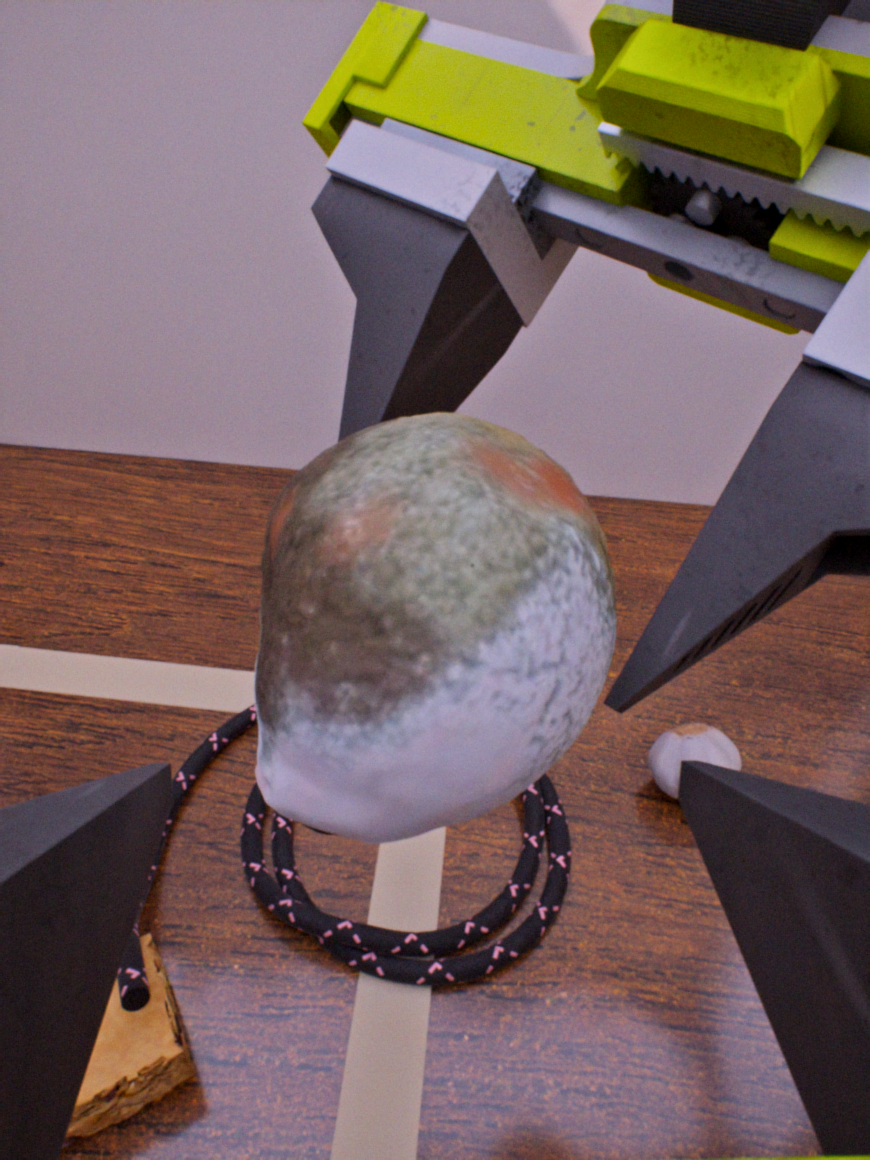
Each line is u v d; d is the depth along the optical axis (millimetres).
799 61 119
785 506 123
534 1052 384
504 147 165
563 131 160
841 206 127
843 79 120
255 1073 373
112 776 105
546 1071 378
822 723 543
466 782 117
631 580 650
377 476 121
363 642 111
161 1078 352
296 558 120
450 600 111
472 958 405
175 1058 343
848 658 590
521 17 520
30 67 570
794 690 564
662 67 128
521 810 484
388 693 111
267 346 682
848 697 561
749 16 123
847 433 119
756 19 123
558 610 116
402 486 118
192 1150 350
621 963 417
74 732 518
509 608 113
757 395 662
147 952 372
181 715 531
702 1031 393
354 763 114
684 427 687
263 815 469
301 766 120
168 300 666
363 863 455
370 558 113
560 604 117
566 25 520
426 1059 380
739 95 122
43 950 73
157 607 609
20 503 704
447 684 111
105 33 551
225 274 647
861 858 72
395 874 450
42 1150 73
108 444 762
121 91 573
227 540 673
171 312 673
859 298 120
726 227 156
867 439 118
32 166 612
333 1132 357
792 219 138
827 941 78
